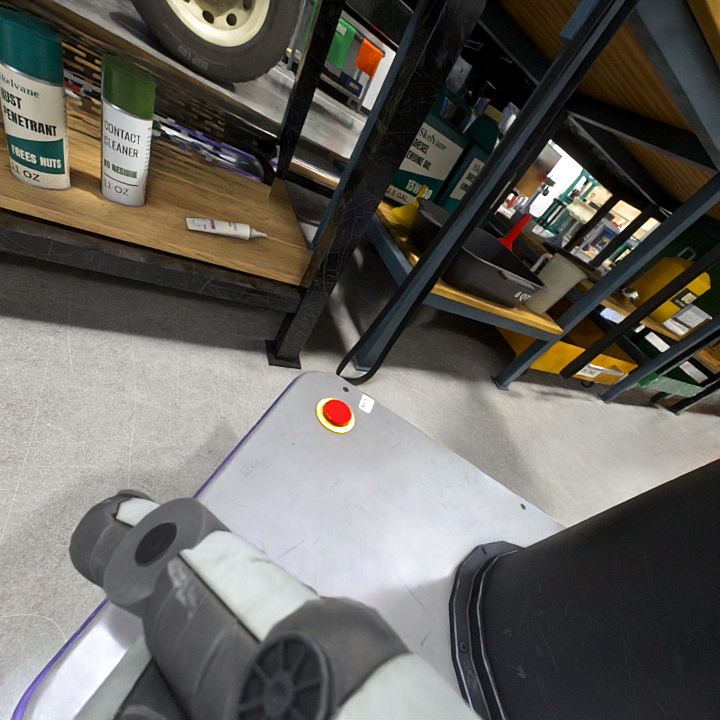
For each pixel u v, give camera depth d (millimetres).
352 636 64
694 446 2021
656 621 187
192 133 743
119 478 488
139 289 750
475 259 767
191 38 2157
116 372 594
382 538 313
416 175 1094
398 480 369
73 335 602
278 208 915
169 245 589
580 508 1005
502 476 928
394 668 59
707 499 196
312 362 867
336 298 1146
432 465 411
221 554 88
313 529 287
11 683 333
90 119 674
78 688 174
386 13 2903
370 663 61
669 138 938
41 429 483
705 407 3016
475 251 1129
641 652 189
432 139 1025
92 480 471
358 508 322
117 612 198
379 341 889
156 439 551
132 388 589
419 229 907
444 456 433
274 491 294
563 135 2173
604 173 2486
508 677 248
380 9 2874
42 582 386
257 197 875
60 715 167
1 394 490
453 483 407
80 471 472
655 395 2191
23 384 512
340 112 4832
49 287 645
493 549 358
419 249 906
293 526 281
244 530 261
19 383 510
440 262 752
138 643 102
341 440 369
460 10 430
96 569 103
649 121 982
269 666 60
